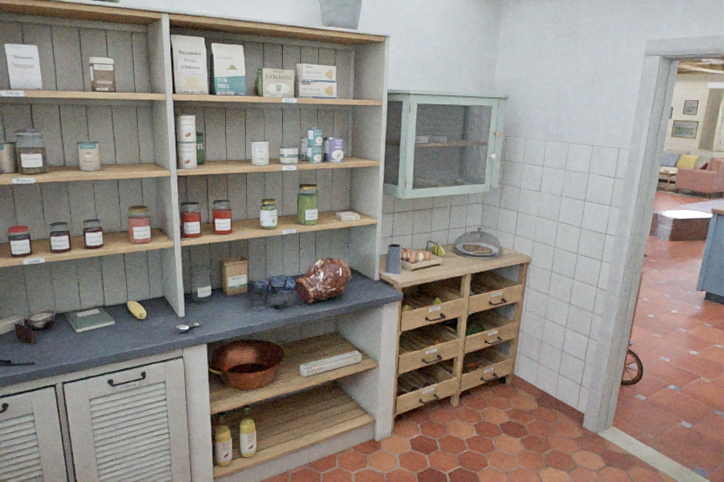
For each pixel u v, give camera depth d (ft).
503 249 11.042
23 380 5.890
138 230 6.981
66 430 6.389
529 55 10.131
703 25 7.513
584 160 9.377
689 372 12.187
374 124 8.730
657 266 20.352
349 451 9.084
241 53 7.260
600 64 8.924
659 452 9.303
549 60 9.766
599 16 8.836
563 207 9.859
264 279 8.976
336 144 8.275
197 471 7.511
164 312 7.615
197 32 7.500
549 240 10.211
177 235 7.176
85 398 6.352
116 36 6.996
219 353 8.490
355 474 8.524
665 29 7.963
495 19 10.565
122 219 7.594
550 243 10.199
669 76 8.224
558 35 9.544
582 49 9.174
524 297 10.900
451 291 10.367
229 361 8.642
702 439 9.696
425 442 9.388
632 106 8.539
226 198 8.368
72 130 6.981
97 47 6.907
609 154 8.960
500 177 11.090
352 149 9.395
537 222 10.408
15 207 6.836
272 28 7.215
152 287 8.065
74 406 6.303
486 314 11.625
